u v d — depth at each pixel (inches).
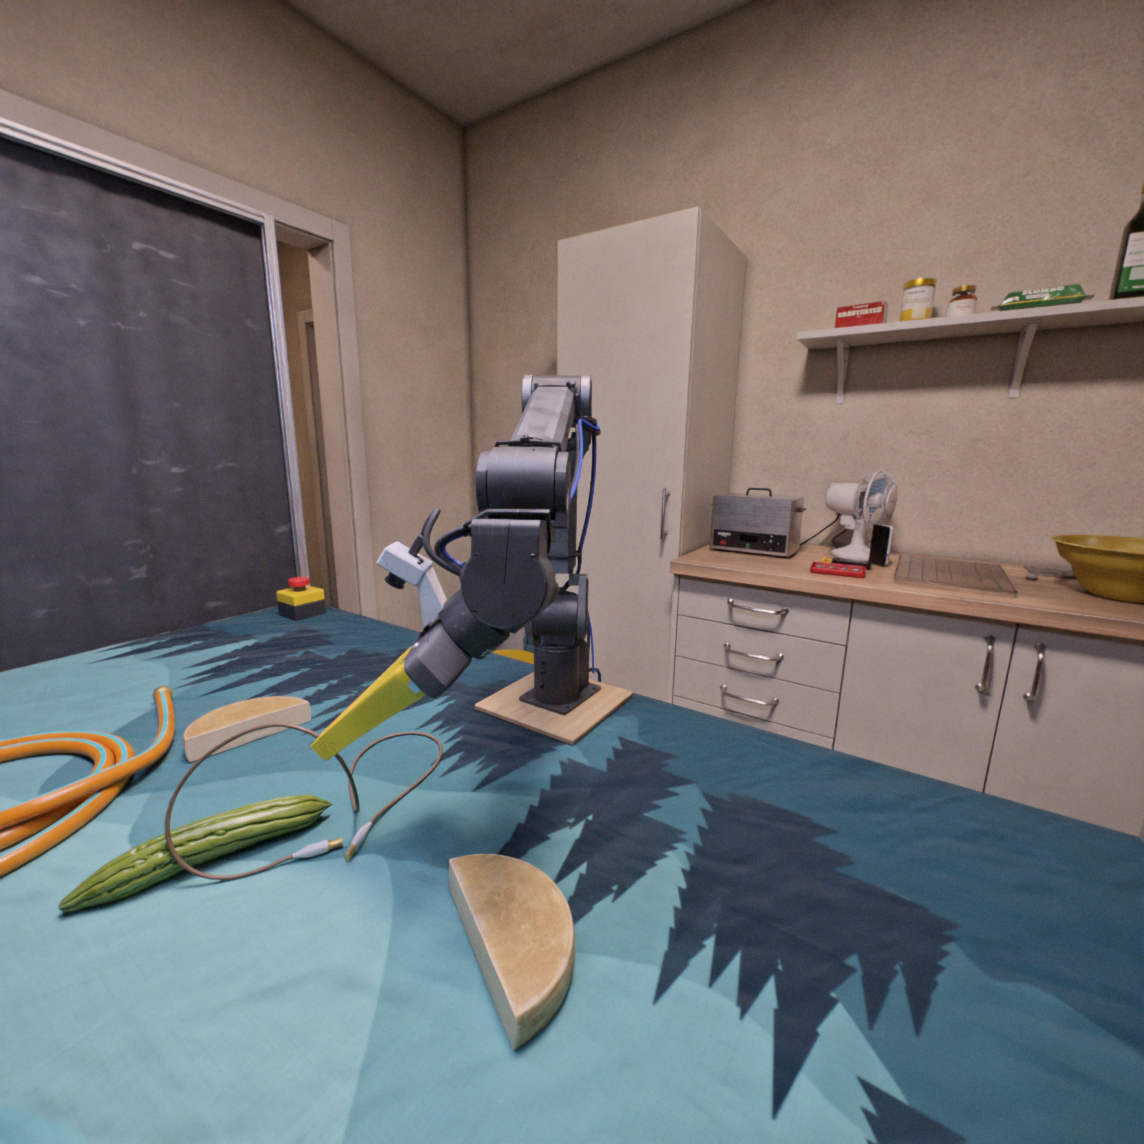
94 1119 11.34
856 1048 12.83
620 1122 11.37
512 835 19.77
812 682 60.99
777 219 74.29
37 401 33.27
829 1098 11.83
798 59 69.72
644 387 68.35
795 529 68.58
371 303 88.96
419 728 27.23
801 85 70.04
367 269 87.56
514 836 19.72
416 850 18.99
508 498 16.20
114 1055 12.53
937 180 64.24
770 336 77.41
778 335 76.81
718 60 74.83
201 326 40.08
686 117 78.43
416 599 105.56
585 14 73.73
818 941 15.62
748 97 73.61
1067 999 14.03
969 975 14.65
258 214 41.53
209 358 40.77
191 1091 11.84
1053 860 18.82
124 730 26.76
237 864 18.27
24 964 14.69
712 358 70.83
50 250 32.95
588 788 22.55
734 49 73.52
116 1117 11.37
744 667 65.15
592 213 89.07
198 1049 12.67
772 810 21.29
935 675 54.14
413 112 90.90
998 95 60.09
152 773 23.28
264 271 43.29
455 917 16.30
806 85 69.74
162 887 17.29
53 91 55.38
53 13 54.67
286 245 135.73
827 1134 11.21
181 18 63.33
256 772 23.43
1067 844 19.59
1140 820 47.40
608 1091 11.92
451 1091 11.89
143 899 16.83
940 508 69.83
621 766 24.14
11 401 32.36
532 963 13.71
